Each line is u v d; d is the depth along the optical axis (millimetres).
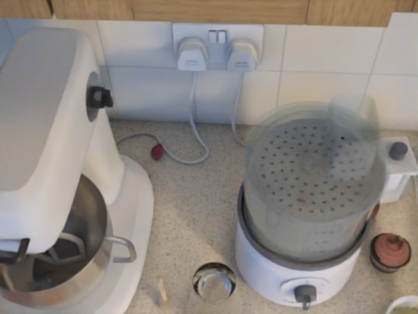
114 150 974
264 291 903
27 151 680
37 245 700
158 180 1063
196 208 1028
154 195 1046
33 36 786
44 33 789
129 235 963
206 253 979
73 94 736
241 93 1051
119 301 904
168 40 955
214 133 1118
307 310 845
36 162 671
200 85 1041
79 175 777
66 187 726
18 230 664
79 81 751
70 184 740
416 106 1046
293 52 957
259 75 1008
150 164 1083
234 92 1050
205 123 1133
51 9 503
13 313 896
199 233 1001
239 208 845
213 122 1128
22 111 714
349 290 934
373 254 929
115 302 902
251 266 876
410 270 950
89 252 924
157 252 983
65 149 711
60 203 712
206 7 484
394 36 912
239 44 922
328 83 1012
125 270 929
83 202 914
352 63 968
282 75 1004
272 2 475
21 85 738
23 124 703
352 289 935
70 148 727
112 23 932
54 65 755
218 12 488
